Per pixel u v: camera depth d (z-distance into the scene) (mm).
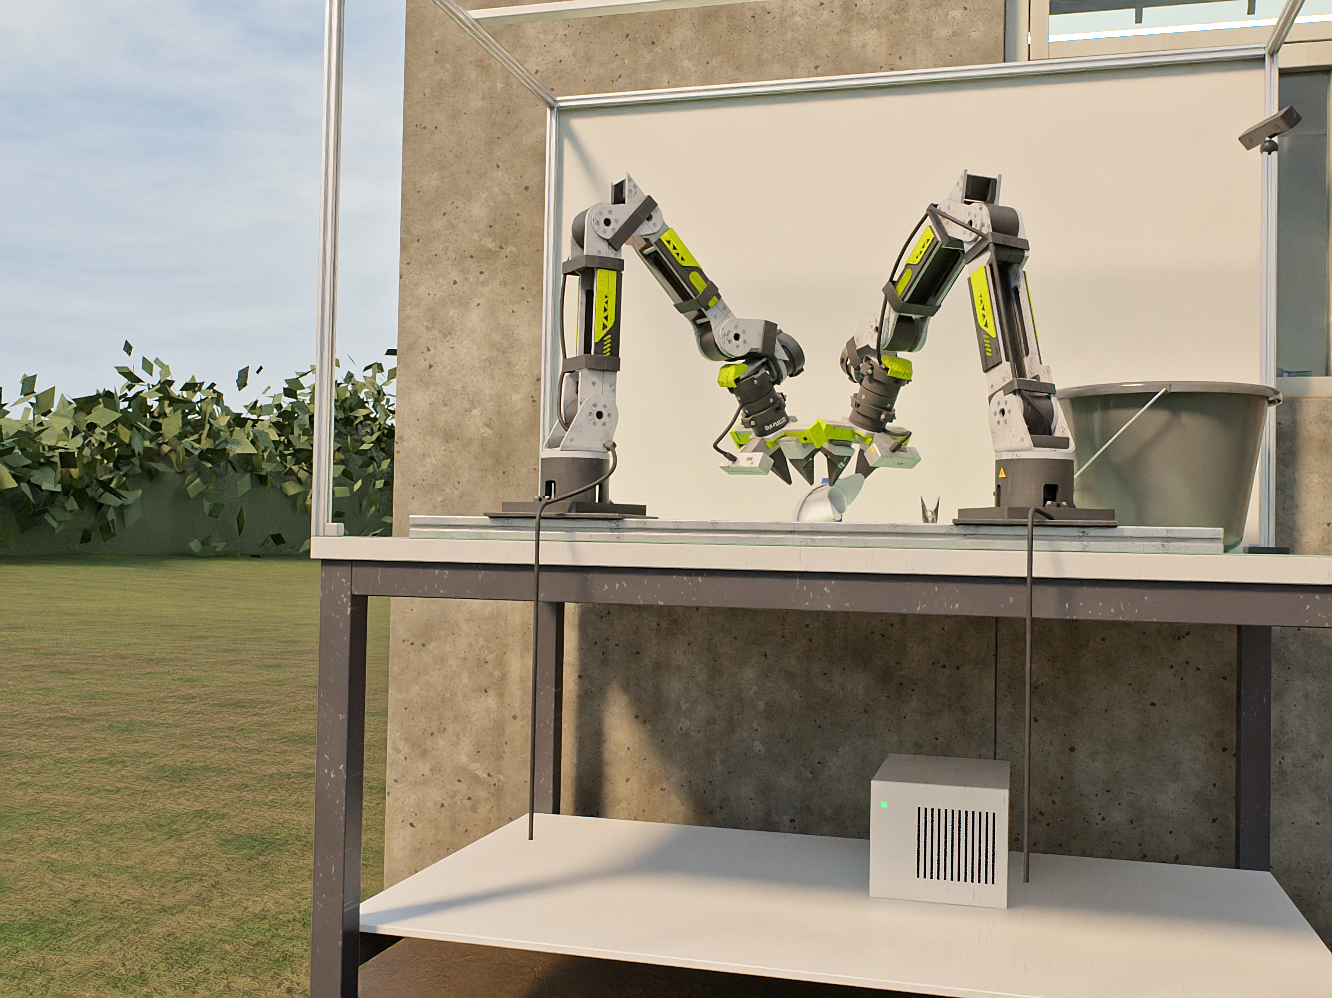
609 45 2686
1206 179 2313
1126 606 1506
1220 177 2307
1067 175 2377
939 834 1966
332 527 1772
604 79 2687
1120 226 2350
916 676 2491
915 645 2493
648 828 2434
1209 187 2311
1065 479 1577
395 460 2782
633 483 2580
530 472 2703
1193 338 2311
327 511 1788
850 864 2192
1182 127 2326
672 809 2605
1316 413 2327
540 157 2718
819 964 1669
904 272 1836
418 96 2793
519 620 2699
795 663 2551
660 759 2614
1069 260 2371
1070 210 2374
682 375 2560
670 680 2614
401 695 2762
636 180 2597
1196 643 2366
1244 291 2291
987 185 1744
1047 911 1933
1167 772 2372
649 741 2621
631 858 2203
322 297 1787
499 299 2732
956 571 1549
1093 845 2401
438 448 2757
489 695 2711
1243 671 2219
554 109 2627
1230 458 1880
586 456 1733
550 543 1686
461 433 2745
